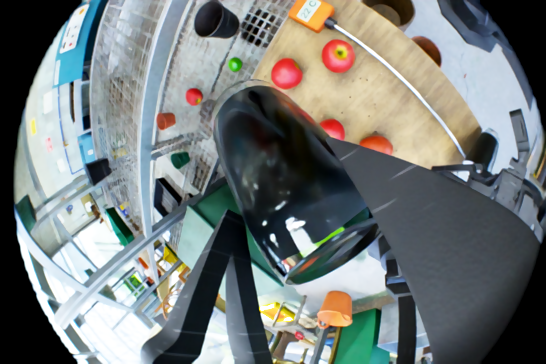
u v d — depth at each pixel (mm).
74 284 248
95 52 277
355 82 336
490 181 121
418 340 1149
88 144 1450
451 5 132
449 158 310
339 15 277
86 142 1403
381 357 1201
